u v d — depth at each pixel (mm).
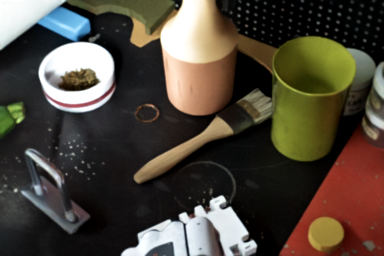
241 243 735
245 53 957
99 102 891
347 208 785
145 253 513
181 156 834
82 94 867
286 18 914
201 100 863
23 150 858
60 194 725
